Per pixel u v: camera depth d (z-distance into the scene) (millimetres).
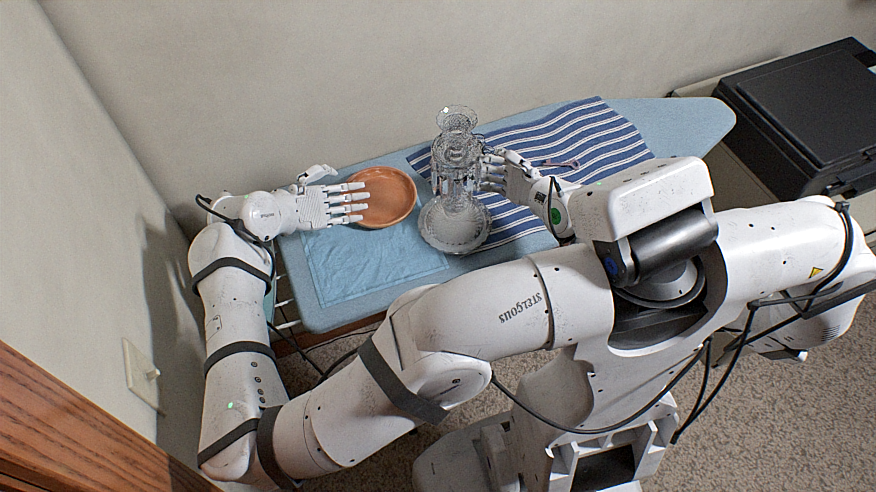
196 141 1148
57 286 591
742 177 1495
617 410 752
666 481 1719
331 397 598
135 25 927
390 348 590
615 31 1379
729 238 589
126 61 967
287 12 1013
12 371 426
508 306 554
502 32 1242
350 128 1284
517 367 1926
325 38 1083
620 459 886
